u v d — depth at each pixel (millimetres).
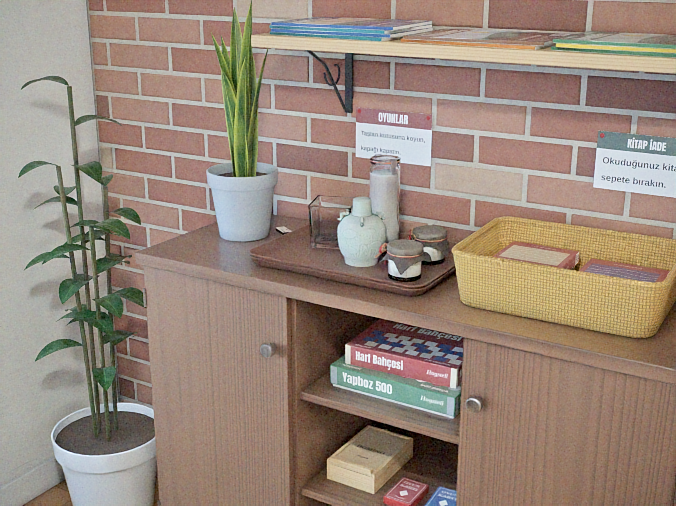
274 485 2080
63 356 2700
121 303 2282
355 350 2002
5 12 2335
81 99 2599
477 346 1708
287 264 1949
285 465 2046
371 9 2105
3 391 2529
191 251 2105
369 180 2233
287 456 2035
